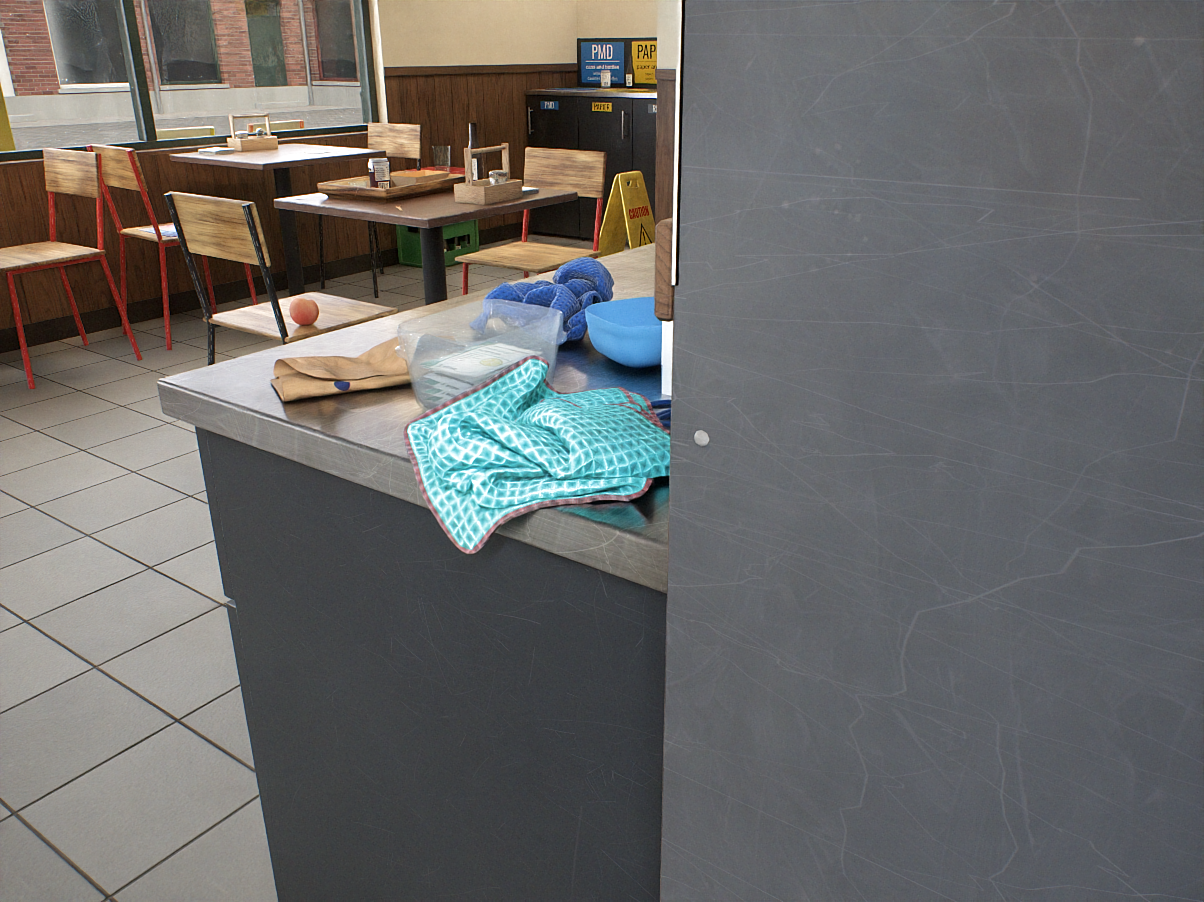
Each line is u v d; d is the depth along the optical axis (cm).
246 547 87.0
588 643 64.4
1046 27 34.9
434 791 81.1
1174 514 37.4
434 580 72.1
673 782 58.6
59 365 397.3
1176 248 34.6
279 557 84.2
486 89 612.8
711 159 44.3
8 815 162.7
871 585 46.2
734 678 53.1
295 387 79.3
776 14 40.5
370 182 307.3
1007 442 40.3
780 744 52.6
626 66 655.2
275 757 96.5
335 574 79.8
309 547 80.8
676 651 55.1
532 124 647.6
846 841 52.0
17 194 405.5
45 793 167.5
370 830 89.7
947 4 36.5
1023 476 40.3
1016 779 44.9
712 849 58.4
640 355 85.1
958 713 45.6
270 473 80.9
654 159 601.0
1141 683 40.1
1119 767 41.8
